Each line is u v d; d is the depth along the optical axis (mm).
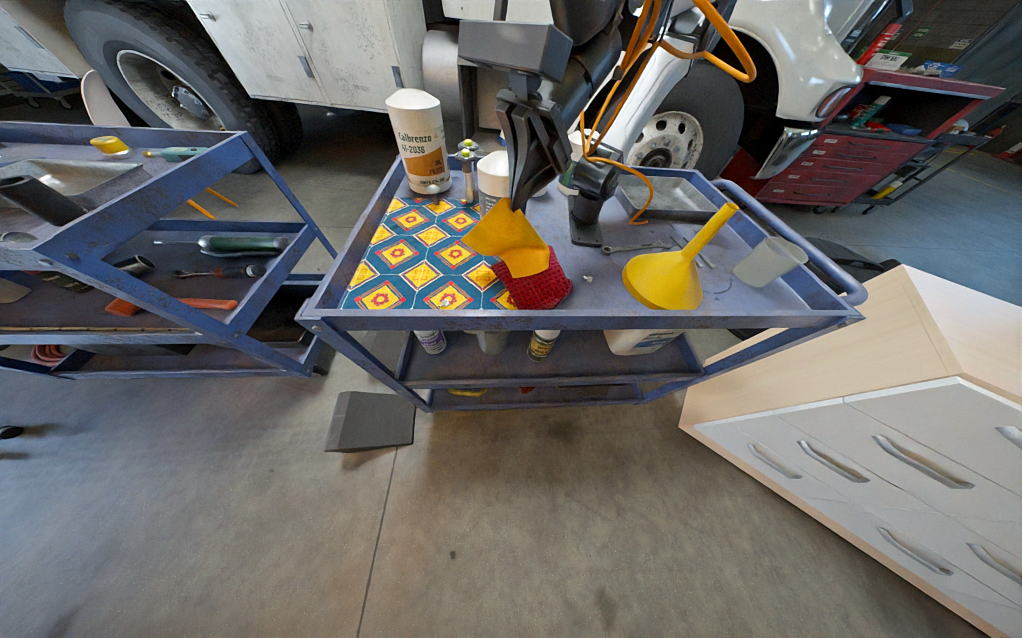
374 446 838
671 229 553
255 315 716
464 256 438
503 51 183
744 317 359
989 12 4919
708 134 1452
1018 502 449
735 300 426
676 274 373
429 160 502
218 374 875
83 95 994
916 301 517
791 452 723
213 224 913
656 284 386
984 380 389
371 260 417
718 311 355
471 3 1230
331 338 342
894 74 1458
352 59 1353
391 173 540
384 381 528
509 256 419
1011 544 502
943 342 441
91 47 1431
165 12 1492
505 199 309
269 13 1235
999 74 2560
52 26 1493
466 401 915
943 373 418
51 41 1498
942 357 431
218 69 1564
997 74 2564
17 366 758
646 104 378
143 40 1374
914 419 470
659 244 503
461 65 1345
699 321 363
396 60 1334
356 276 392
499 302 381
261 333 1014
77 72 1602
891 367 491
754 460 852
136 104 1686
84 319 670
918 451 502
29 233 444
